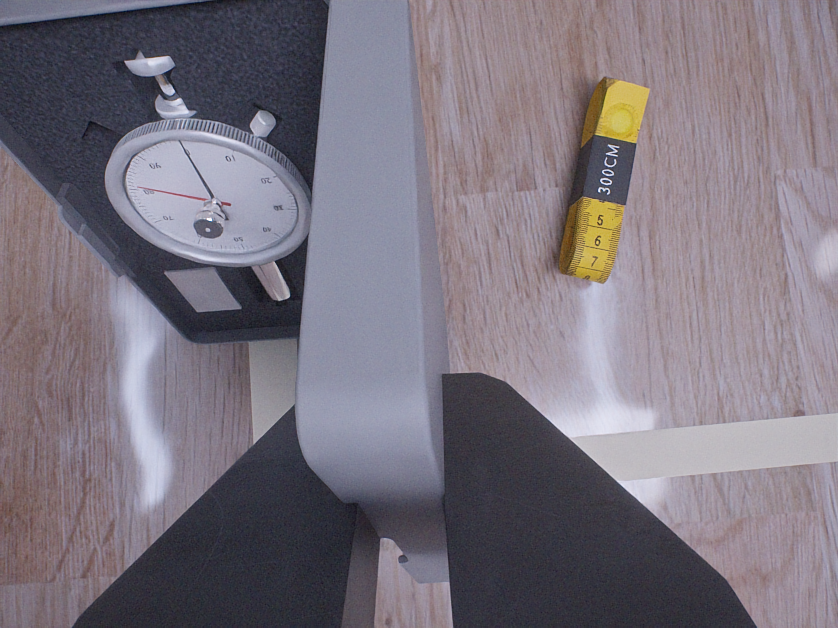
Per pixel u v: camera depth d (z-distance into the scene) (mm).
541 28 283
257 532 81
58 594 260
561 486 85
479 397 111
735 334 275
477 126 279
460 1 283
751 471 271
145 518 263
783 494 271
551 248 276
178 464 265
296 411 65
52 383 266
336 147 87
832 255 279
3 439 264
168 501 264
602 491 83
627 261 276
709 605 64
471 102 280
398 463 68
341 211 80
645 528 76
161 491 264
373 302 71
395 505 87
